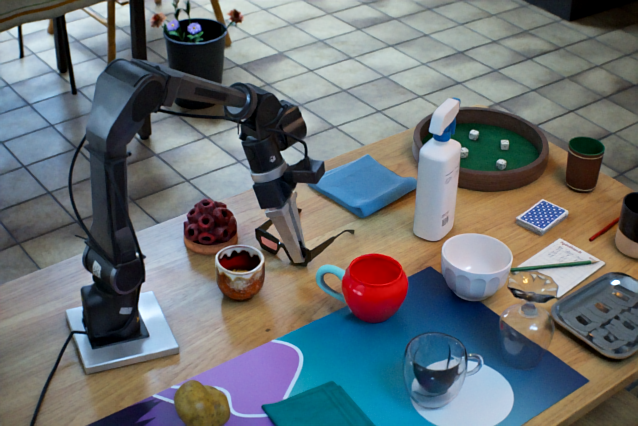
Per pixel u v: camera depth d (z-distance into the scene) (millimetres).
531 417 1575
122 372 1643
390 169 2160
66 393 1598
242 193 2075
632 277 1843
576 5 4676
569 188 2115
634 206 1945
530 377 1650
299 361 1675
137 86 1481
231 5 4745
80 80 4113
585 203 2073
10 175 3524
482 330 1745
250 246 1809
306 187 2098
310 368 1662
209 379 1635
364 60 4295
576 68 4302
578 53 4426
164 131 3785
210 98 1625
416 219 1948
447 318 1770
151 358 1667
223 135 3768
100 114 1507
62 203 3389
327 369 1661
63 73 4164
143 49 3549
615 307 1782
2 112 3893
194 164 3602
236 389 1618
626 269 1893
